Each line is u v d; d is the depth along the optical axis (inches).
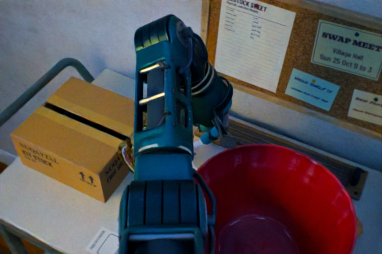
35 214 35.73
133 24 42.96
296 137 42.87
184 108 23.11
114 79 46.31
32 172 38.41
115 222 35.39
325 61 35.25
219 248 33.77
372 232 35.21
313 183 33.02
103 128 39.61
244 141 40.19
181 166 20.05
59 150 34.94
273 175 34.52
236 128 41.20
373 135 37.64
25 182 37.72
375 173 39.00
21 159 38.35
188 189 18.26
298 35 34.86
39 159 36.64
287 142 40.41
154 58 23.19
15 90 62.24
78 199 36.72
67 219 35.48
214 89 27.30
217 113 28.06
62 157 34.49
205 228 17.99
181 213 17.56
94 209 36.13
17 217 35.52
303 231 34.04
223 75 41.41
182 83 26.00
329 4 32.19
